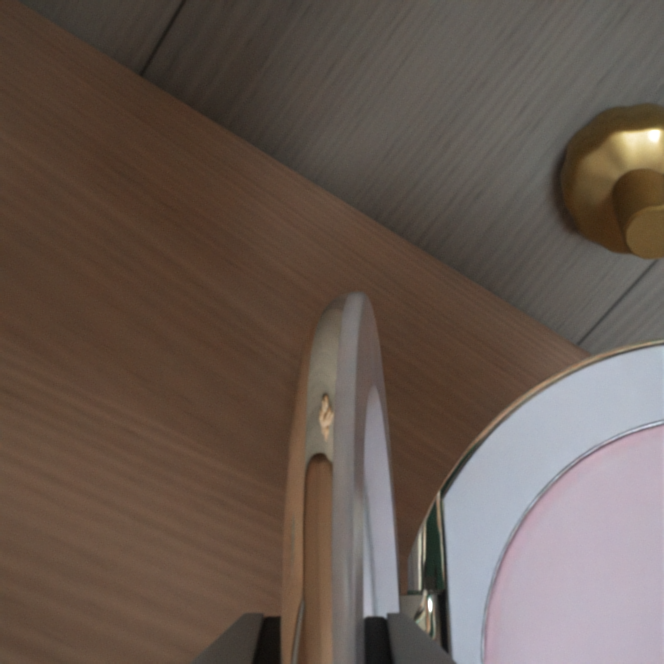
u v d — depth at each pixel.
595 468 0.147
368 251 0.320
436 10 0.308
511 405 0.148
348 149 0.331
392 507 0.139
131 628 0.179
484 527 0.145
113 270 0.245
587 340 0.359
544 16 0.307
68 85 0.292
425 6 0.308
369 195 0.338
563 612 0.144
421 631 0.095
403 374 0.283
